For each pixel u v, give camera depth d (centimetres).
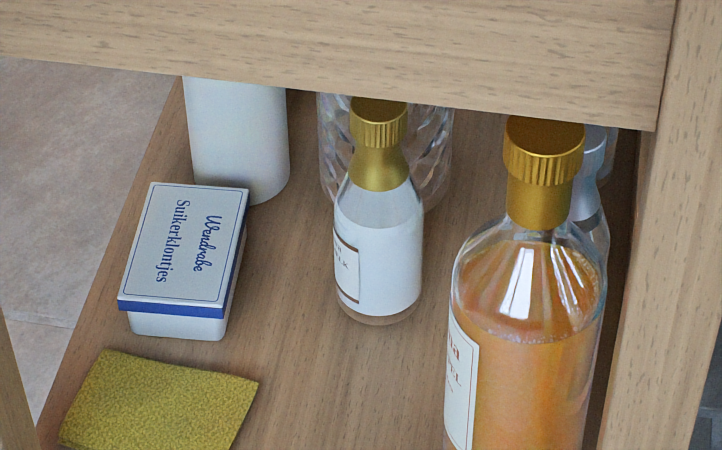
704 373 66.0
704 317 63.4
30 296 125.6
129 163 136.3
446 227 104.4
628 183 107.3
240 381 94.4
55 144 138.1
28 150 137.6
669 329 64.3
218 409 92.9
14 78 144.4
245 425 93.1
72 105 141.7
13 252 129.0
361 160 90.0
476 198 106.3
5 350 79.4
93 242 129.7
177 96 113.8
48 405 94.2
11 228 130.9
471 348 79.8
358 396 94.6
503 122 111.6
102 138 138.6
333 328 98.4
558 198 73.6
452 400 85.0
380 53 57.7
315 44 58.0
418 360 96.5
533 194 73.3
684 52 53.7
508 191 74.8
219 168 103.2
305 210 105.6
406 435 92.6
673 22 54.2
